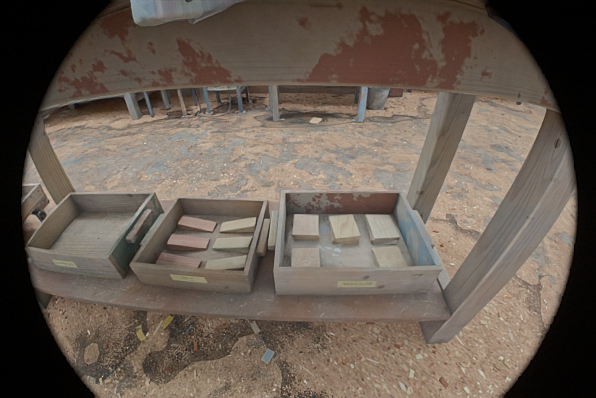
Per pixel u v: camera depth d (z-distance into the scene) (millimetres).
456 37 211
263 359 631
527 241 364
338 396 558
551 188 293
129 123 2076
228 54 232
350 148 1613
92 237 711
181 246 669
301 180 1314
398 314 541
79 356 591
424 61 229
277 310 553
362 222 768
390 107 2263
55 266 592
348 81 246
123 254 610
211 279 554
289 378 598
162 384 570
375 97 2146
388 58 230
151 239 621
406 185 1276
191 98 2570
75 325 661
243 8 205
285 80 247
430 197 744
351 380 581
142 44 223
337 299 574
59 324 645
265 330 698
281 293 578
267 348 658
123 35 215
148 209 728
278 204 854
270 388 578
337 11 205
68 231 729
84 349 613
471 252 478
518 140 1817
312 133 1807
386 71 238
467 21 200
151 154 1573
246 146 1640
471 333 650
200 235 725
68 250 665
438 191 728
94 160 1537
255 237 623
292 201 763
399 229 738
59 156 1625
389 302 566
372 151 1580
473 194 1216
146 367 600
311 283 549
